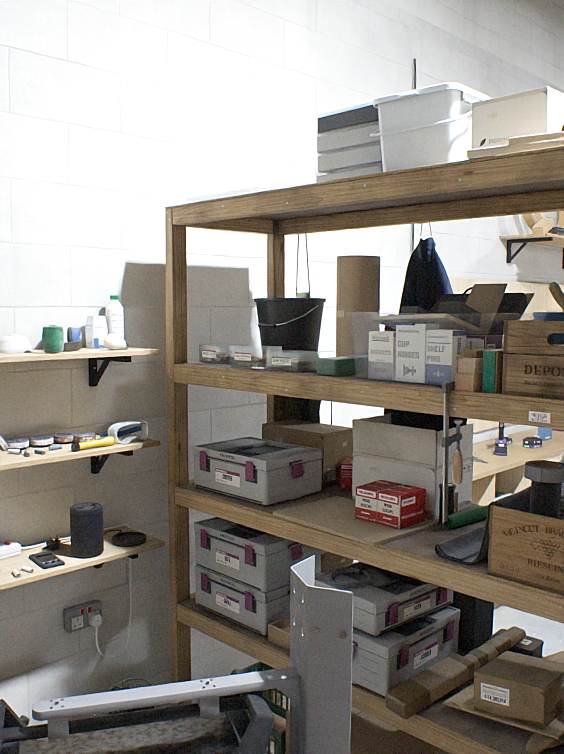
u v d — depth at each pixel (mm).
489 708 1996
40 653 2747
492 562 1885
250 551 2577
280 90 3422
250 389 2484
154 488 3072
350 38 3743
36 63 2577
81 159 2730
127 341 2930
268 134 3388
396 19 4000
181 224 2727
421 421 2705
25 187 2584
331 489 2783
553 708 1952
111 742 1689
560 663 2081
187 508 2878
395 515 2241
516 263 5126
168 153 3004
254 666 3211
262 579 2557
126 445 2639
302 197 2259
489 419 1855
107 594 2942
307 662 1740
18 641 2681
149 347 3006
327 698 1728
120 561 2976
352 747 2433
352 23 3746
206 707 1723
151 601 3099
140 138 2905
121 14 2802
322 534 2291
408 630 2305
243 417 3400
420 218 2611
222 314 3269
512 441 4880
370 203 2593
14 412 2615
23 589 2683
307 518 2357
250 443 2862
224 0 3150
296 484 2629
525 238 4905
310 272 3651
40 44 2581
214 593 2754
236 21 3206
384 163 2104
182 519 2864
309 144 3584
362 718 2610
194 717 1800
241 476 2602
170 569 2882
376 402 2108
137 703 1670
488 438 5013
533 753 1834
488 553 1892
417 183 1961
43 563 2467
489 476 4152
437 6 4264
